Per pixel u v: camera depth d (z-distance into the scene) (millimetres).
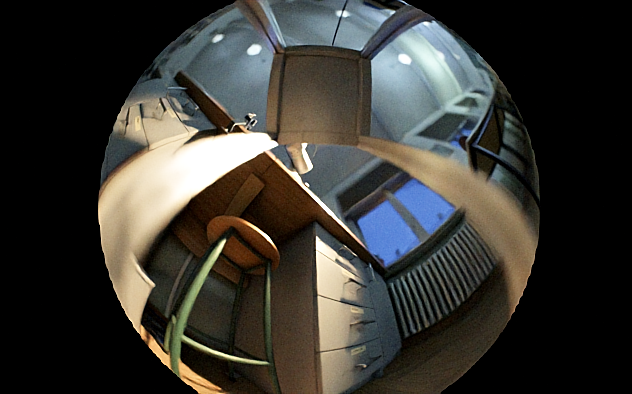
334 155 2838
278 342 242
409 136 2260
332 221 653
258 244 387
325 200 3085
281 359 177
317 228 600
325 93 314
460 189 74
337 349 211
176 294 250
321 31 879
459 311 289
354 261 705
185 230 486
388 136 2578
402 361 197
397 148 179
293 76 271
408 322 563
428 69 1096
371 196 2130
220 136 403
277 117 323
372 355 226
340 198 2755
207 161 101
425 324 434
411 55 889
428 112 2051
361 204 2202
